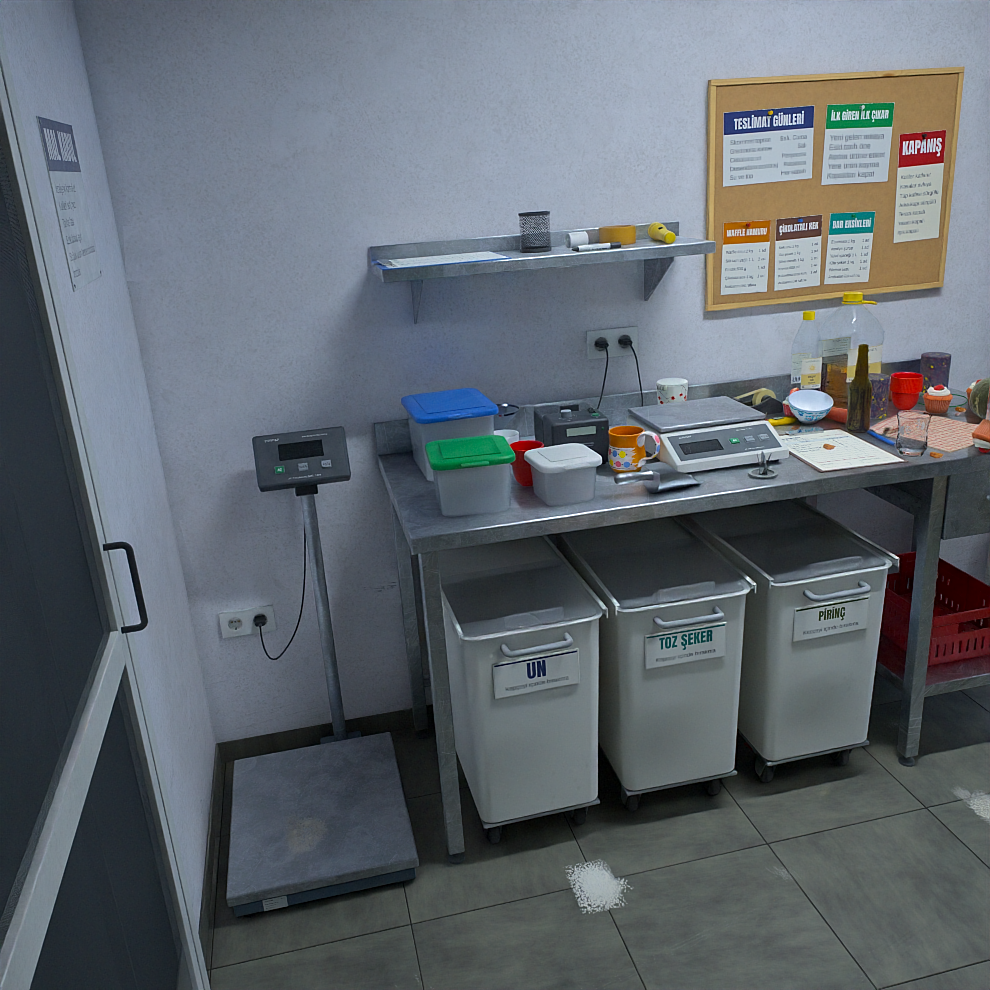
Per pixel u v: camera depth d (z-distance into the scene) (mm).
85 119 2046
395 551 2688
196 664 2584
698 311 2667
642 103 2447
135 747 1587
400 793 2445
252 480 2527
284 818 2379
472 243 2449
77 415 1438
